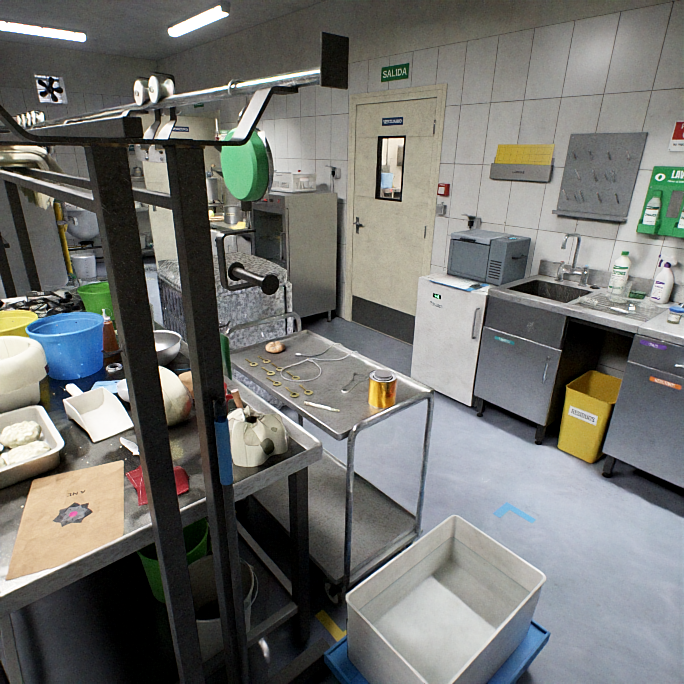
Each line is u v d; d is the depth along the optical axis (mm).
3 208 3952
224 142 793
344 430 1502
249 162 998
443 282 3110
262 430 1318
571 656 1650
